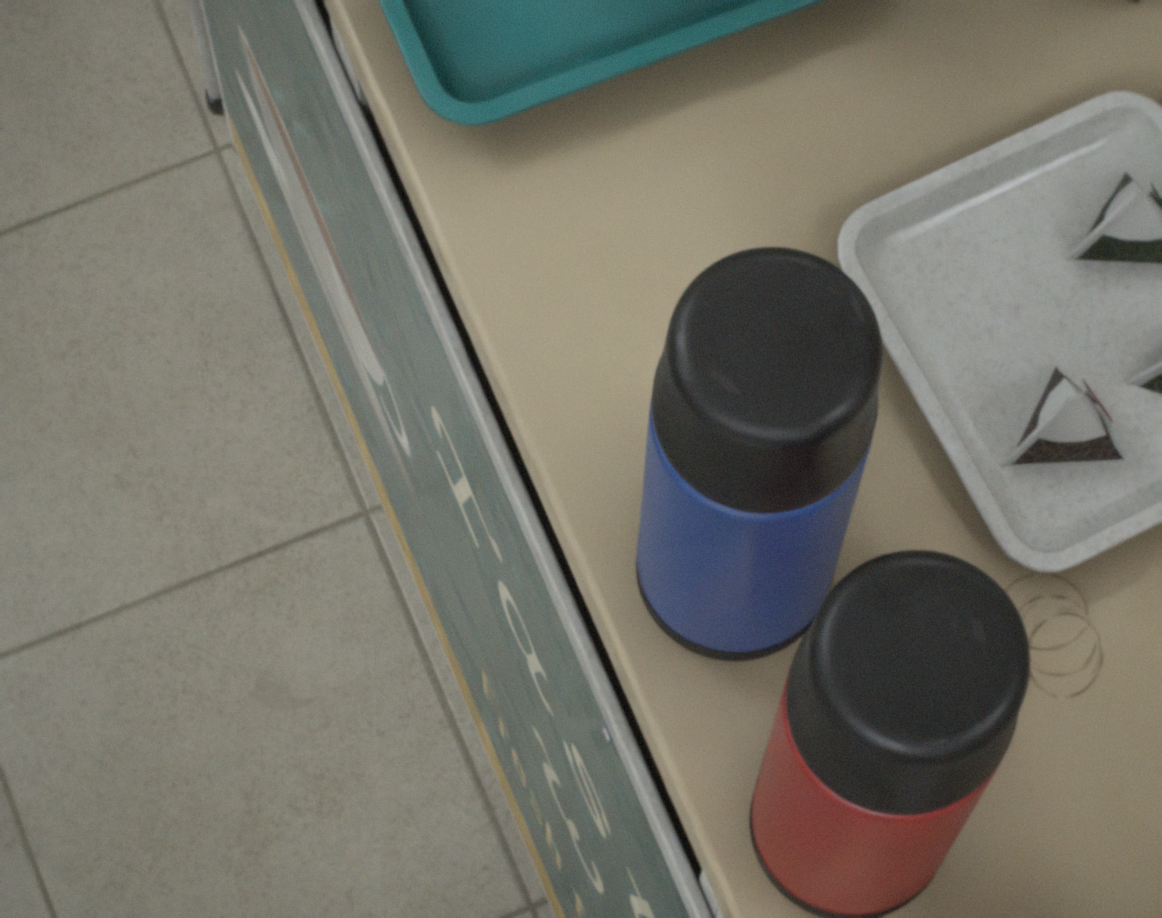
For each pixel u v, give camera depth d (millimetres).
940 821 973
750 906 1125
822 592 1123
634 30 1242
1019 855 1133
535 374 1195
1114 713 1151
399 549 2073
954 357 1195
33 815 2008
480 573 1484
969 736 902
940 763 904
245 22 1594
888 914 1125
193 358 2118
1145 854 1133
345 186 1409
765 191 1222
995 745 917
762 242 1215
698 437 953
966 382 1192
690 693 1153
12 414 2103
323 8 1327
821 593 1121
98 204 2157
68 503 2082
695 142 1229
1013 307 1203
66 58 2196
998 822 1137
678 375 942
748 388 937
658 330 1202
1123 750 1147
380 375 1604
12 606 2057
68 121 2179
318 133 1438
